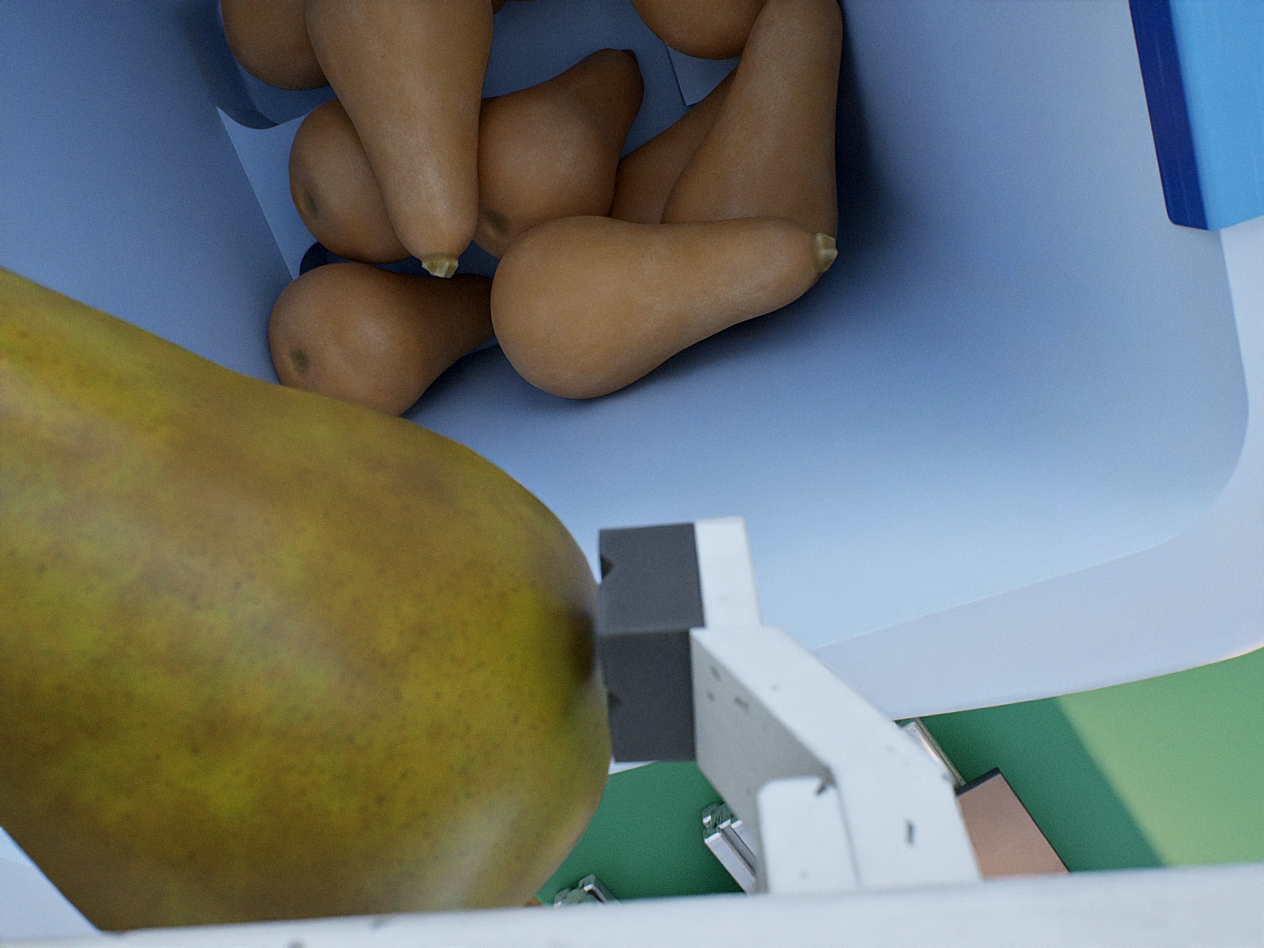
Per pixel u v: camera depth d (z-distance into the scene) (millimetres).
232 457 90
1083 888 61
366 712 89
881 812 73
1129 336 237
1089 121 221
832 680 84
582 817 110
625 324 355
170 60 432
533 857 103
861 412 306
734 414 337
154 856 88
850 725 80
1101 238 234
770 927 60
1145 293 222
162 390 90
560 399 410
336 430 102
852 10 369
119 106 384
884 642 213
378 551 93
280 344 420
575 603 110
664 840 637
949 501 246
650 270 351
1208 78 176
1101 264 239
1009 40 247
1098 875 62
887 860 70
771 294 347
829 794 75
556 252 357
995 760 616
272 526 89
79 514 82
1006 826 587
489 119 393
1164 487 216
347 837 89
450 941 60
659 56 475
